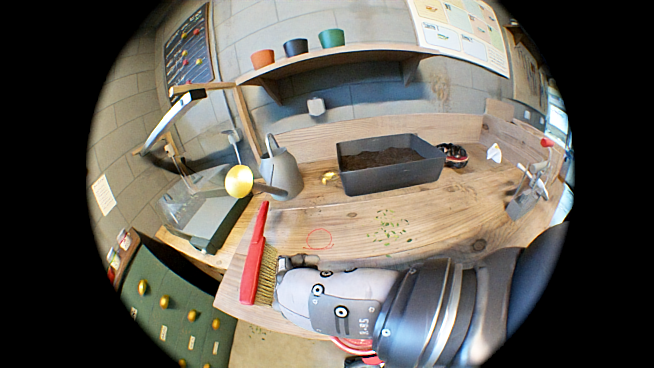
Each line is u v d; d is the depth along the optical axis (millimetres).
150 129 457
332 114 620
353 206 403
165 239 408
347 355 381
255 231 286
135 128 310
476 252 175
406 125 598
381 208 373
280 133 659
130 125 257
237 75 505
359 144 611
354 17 363
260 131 668
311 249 304
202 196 647
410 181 403
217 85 377
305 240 329
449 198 331
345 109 605
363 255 268
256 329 540
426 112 576
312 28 402
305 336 135
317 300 57
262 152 732
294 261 121
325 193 481
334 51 333
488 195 278
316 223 373
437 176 394
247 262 223
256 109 606
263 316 166
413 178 397
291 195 479
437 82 483
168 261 466
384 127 613
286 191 454
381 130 622
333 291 59
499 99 418
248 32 384
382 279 57
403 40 401
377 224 331
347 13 353
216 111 597
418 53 320
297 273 76
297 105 600
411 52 320
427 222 293
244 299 155
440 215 296
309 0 310
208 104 570
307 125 651
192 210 553
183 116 588
